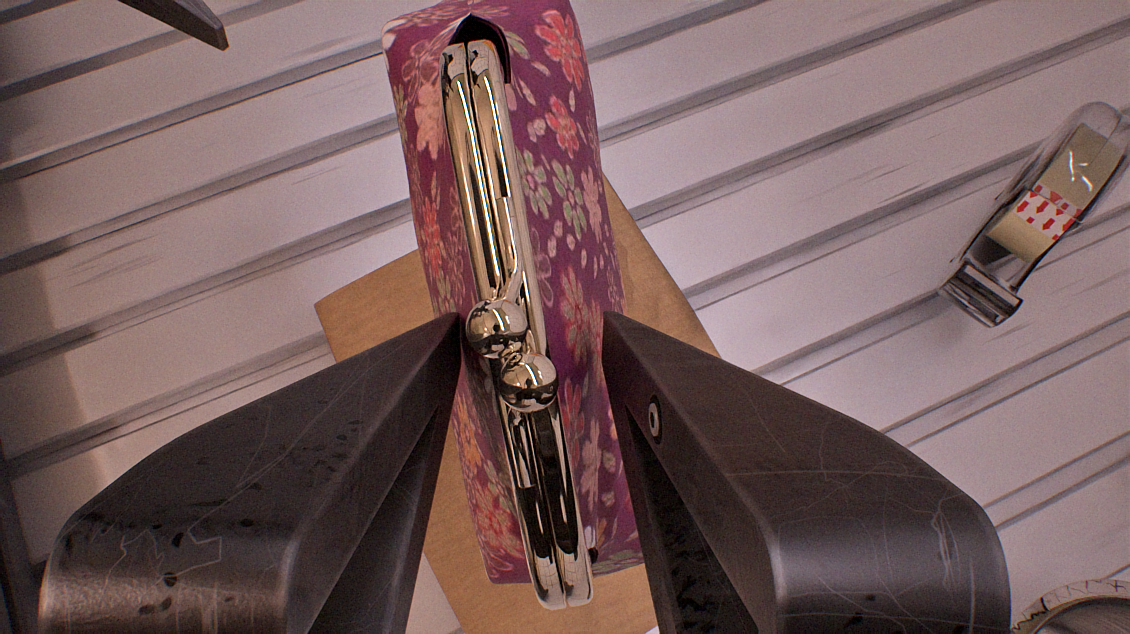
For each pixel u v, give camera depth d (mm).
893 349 372
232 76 408
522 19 161
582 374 140
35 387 352
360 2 426
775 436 91
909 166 404
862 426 93
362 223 388
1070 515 349
